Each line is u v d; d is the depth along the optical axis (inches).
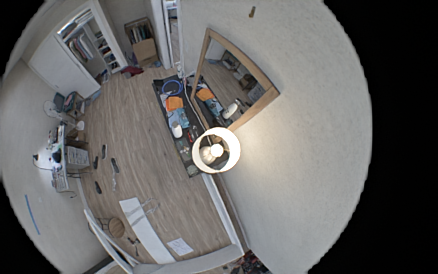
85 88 76.27
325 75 3.10
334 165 3.25
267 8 4.39
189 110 40.20
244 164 27.76
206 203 56.59
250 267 26.34
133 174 63.21
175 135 34.02
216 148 20.74
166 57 78.13
